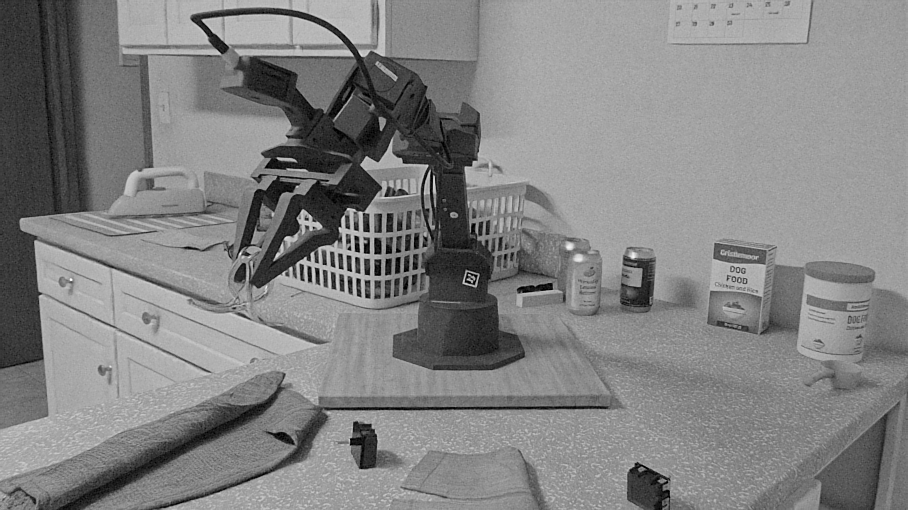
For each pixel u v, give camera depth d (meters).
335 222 0.675
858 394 1.239
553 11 1.854
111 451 0.919
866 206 1.466
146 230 2.306
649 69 1.714
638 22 1.717
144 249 2.086
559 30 1.850
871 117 1.441
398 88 0.727
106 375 2.255
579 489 0.928
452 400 1.134
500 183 1.971
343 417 1.104
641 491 0.884
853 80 1.453
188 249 2.101
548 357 1.298
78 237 2.206
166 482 0.909
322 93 2.433
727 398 1.209
